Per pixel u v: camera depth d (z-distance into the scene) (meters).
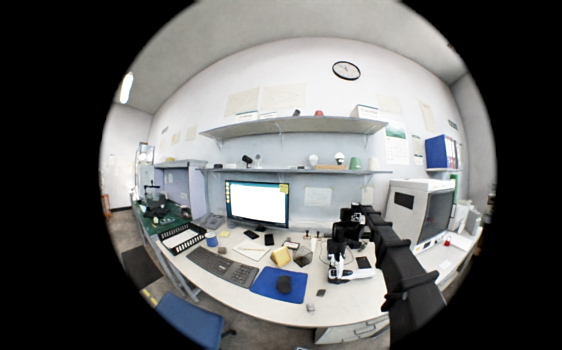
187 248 0.411
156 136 1.398
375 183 0.835
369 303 0.197
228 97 1.029
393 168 0.810
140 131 1.176
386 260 0.108
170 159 1.006
